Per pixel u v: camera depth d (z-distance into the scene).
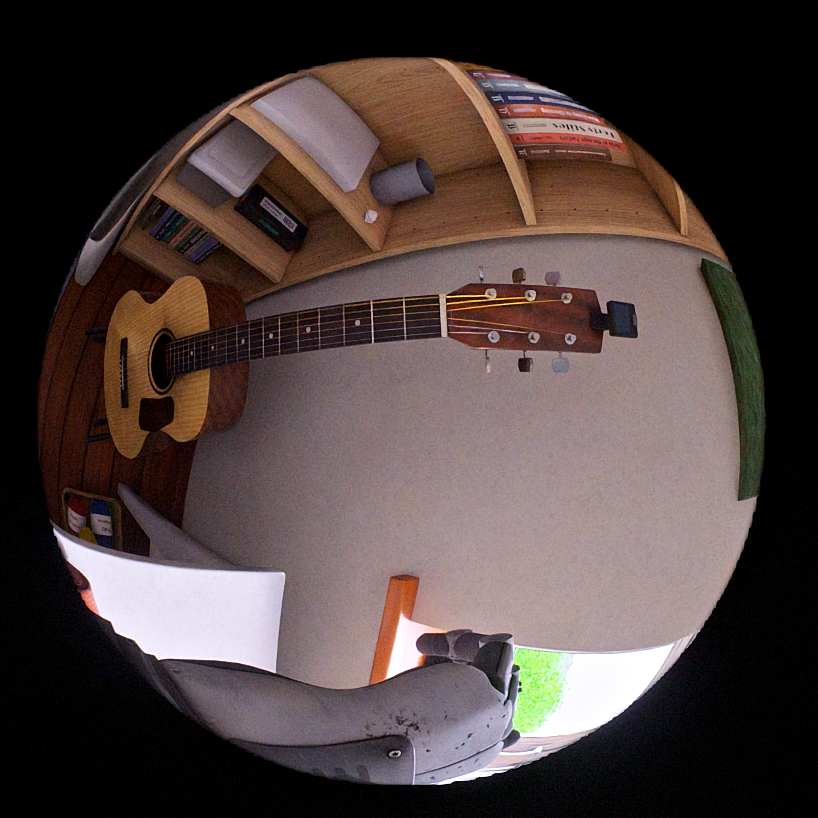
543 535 0.379
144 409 0.497
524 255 0.514
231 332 0.397
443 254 0.601
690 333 0.335
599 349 0.312
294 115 0.326
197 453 0.816
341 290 0.709
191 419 0.451
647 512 0.319
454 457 0.471
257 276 0.862
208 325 0.418
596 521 0.351
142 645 0.180
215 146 0.391
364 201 0.555
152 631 0.202
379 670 0.369
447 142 0.528
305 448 0.610
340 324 0.350
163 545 0.437
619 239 0.429
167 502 0.820
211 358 0.414
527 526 0.393
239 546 0.627
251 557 0.601
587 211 0.423
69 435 0.528
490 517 0.420
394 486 0.501
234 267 0.945
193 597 0.262
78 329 0.524
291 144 0.370
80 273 0.399
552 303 0.310
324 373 0.646
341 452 0.567
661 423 0.339
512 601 0.368
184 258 0.768
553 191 0.468
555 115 0.268
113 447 0.686
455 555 0.425
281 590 0.375
